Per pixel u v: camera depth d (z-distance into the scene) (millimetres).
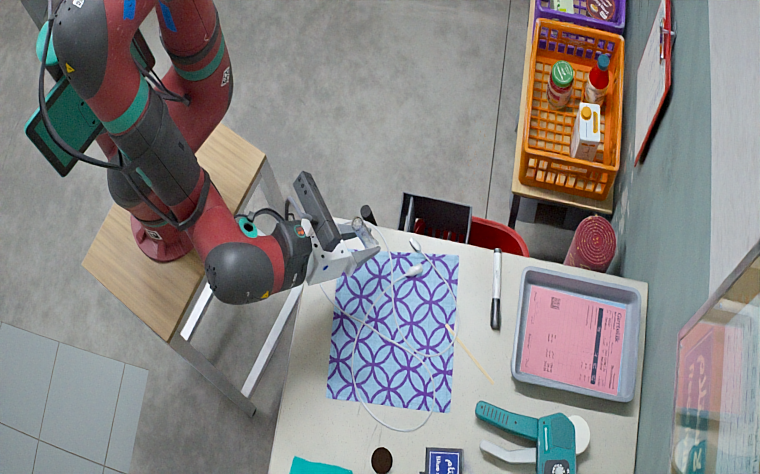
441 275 1507
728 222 1000
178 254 1627
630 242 1734
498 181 2492
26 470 2334
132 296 1619
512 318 1475
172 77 1312
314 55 2691
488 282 1500
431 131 2564
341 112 2614
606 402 1411
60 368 2430
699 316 1034
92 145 2671
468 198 2483
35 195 2635
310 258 1301
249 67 2701
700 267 1120
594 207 2014
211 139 1714
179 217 1251
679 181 1317
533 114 2109
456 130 2558
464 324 1480
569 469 1342
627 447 1382
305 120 2617
